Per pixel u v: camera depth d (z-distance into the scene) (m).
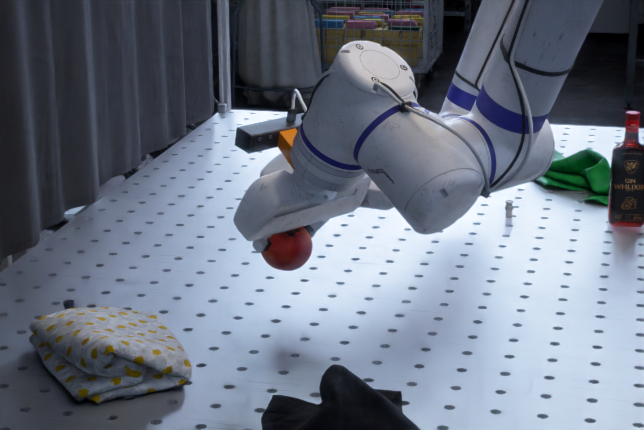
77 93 2.161
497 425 1.438
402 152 1.546
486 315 1.741
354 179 1.670
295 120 1.769
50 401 1.501
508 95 1.580
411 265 1.927
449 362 1.598
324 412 1.399
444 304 1.785
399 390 1.523
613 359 1.604
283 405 1.460
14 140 1.948
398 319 1.729
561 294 1.813
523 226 2.098
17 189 1.968
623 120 6.720
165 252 1.987
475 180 1.544
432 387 1.530
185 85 2.729
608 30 8.908
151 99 2.522
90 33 2.231
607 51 8.514
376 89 1.576
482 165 1.549
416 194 1.530
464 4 9.504
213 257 1.965
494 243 2.020
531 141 1.502
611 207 2.084
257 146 1.718
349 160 1.637
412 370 1.576
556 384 1.537
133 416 1.463
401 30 7.197
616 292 1.819
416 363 1.595
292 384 1.540
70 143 2.171
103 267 1.926
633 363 1.593
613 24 8.890
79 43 2.145
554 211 2.173
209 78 2.799
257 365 1.592
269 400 1.500
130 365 1.510
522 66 1.553
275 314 1.748
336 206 1.774
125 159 2.401
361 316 1.740
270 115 2.835
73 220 2.140
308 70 6.887
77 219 2.145
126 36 2.364
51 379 1.557
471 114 1.630
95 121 2.287
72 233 2.076
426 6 7.120
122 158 2.393
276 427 1.431
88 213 2.175
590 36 9.042
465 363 1.595
